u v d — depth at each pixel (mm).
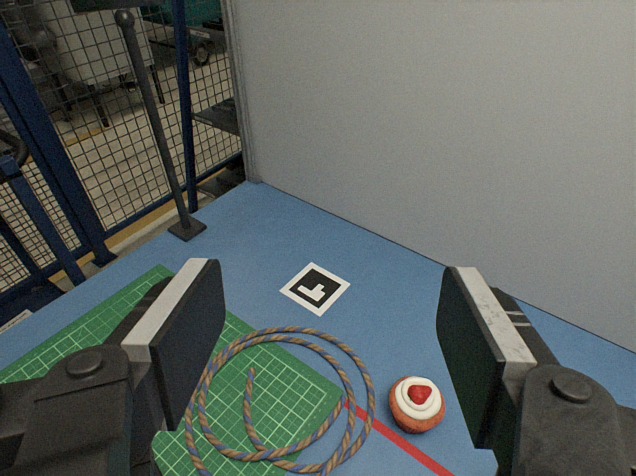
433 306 709
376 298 722
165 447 528
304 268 778
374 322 683
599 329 656
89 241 1678
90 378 60
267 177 980
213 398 578
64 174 1465
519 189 606
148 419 70
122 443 50
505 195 625
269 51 753
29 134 1328
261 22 726
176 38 1579
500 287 732
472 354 77
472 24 520
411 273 769
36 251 1828
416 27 565
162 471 506
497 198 636
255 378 601
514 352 67
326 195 884
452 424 555
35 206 895
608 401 56
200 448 527
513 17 488
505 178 609
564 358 632
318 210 916
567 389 56
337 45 658
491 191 636
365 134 725
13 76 1218
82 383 59
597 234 572
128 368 63
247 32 760
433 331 670
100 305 704
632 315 608
